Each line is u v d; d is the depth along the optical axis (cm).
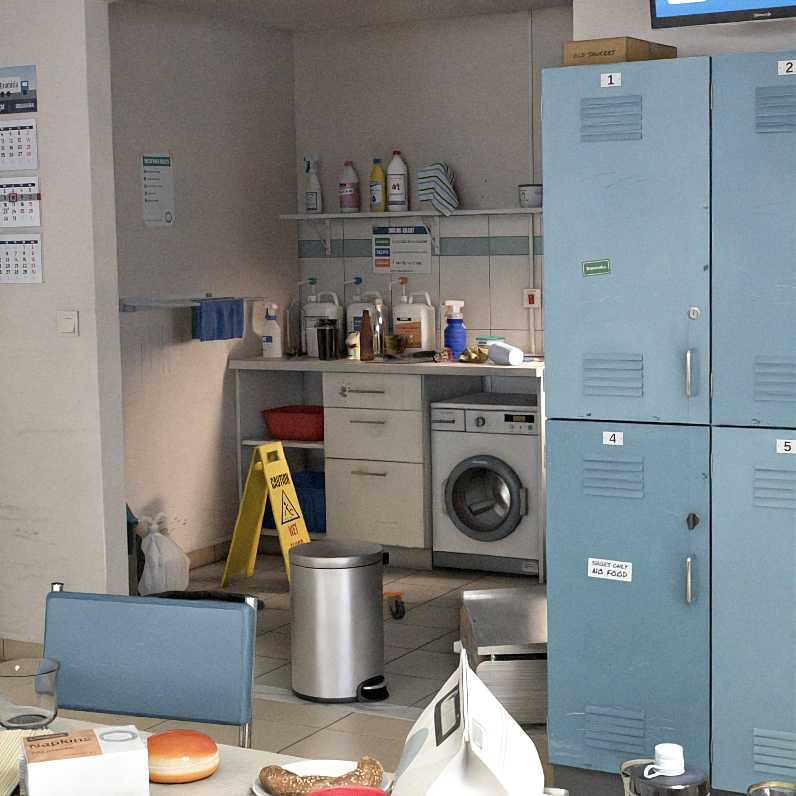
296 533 651.3
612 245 374.2
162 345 667.1
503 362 651.8
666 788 138.1
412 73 718.2
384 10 681.9
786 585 361.6
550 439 386.7
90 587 522.8
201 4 654.3
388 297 734.3
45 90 512.0
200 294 687.2
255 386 722.6
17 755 201.4
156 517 636.8
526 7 681.2
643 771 141.5
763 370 359.0
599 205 374.8
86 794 182.9
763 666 366.1
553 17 682.7
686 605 373.8
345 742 448.3
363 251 738.3
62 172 511.8
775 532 361.7
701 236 363.5
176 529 679.5
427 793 130.0
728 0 364.5
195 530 691.5
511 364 646.9
